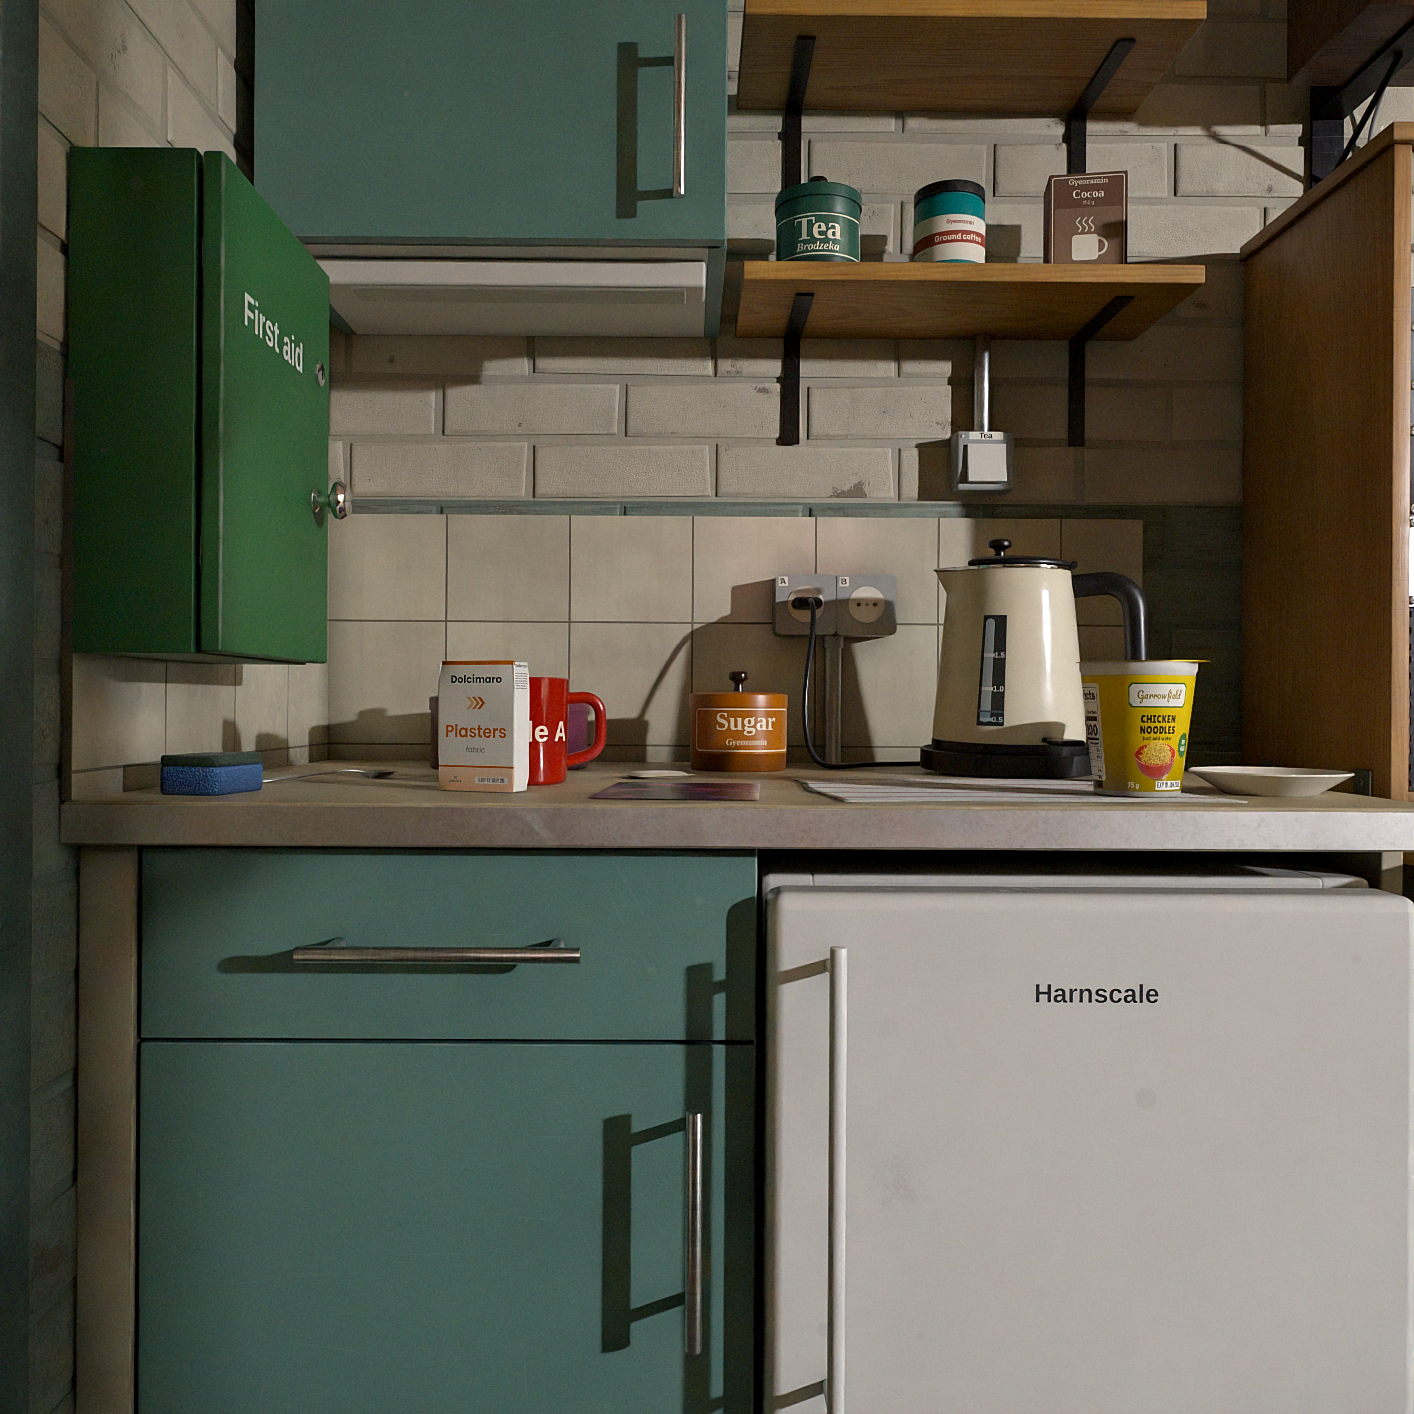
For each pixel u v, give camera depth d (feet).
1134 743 2.922
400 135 3.704
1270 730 4.438
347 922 2.816
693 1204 2.676
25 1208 2.513
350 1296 2.815
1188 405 4.722
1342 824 2.735
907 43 4.220
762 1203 2.953
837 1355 2.592
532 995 2.818
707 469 4.705
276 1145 2.814
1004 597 3.819
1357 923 2.745
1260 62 4.719
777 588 4.534
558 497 4.708
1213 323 4.730
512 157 3.707
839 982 2.593
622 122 3.709
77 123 2.779
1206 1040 2.743
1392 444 3.684
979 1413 2.738
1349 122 4.724
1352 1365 2.744
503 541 4.672
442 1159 2.816
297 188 3.702
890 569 4.681
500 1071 2.818
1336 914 2.745
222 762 2.882
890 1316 2.737
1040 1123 2.740
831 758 4.595
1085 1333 2.740
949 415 4.711
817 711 4.678
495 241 3.737
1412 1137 2.750
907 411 4.710
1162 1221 2.741
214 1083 2.813
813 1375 2.736
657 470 4.701
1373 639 3.777
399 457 4.697
